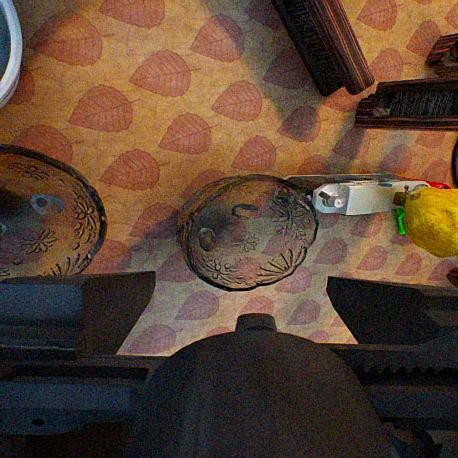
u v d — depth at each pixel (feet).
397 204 1.193
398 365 0.373
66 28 0.890
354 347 0.370
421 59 1.345
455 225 1.062
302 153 1.273
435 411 0.364
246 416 0.227
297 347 0.309
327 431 0.221
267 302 1.428
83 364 0.384
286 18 1.067
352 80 1.067
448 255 1.135
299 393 0.250
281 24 1.096
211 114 1.100
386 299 0.475
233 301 1.361
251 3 1.043
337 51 1.023
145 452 0.231
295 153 1.262
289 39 1.121
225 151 1.156
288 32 1.104
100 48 0.932
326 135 1.288
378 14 1.215
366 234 1.525
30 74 0.891
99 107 0.974
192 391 0.263
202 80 1.058
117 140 1.018
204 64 1.046
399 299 0.449
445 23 1.335
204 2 0.993
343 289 0.588
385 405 0.362
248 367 0.275
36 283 0.397
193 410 0.243
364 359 0.371
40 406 0.361
